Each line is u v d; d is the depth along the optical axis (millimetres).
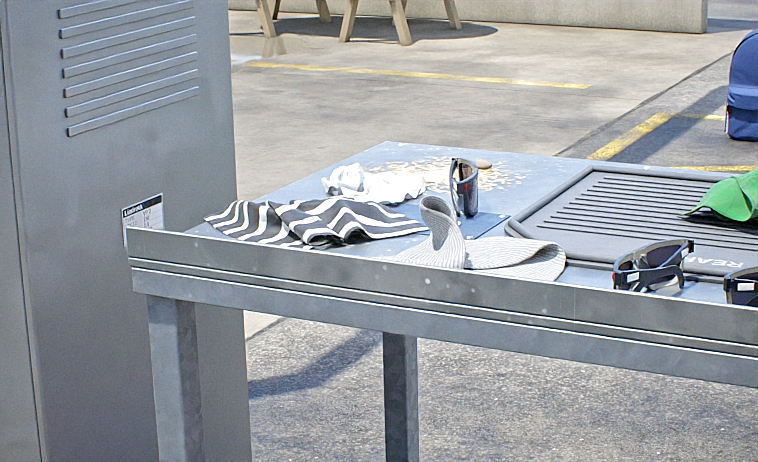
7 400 1831
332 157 5395
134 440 1983
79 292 1845
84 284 1853
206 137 2061
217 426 2165
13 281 1772
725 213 1666
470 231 1707
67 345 1835
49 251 1785
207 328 2115
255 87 6770
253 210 1726
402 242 1677
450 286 1467
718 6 9089
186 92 1999
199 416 1718
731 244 1620
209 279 1605
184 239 1607
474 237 1684
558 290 1413
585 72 6937
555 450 2934
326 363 3427
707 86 6562
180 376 1675
